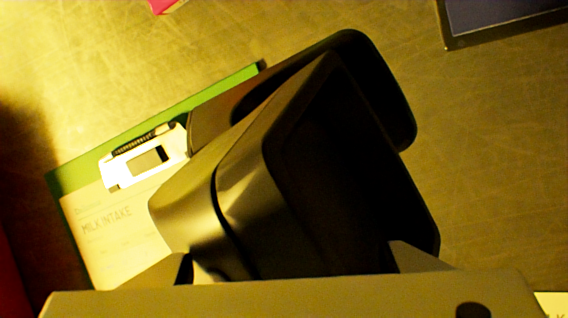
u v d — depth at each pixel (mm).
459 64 334
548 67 312
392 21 347
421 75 345
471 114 336
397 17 345
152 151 443
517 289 121
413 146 356
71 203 507
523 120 324
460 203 350
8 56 513
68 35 473
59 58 483
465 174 345
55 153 509
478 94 332
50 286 550
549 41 309
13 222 557
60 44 480
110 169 472
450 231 356
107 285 506
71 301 124
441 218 357
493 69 326
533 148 324
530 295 119
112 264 498
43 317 120
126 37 445
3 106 529
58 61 485
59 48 481
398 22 345
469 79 333
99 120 476
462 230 352
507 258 343
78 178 497
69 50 476
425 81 345
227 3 397
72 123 492
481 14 309
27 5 489
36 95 506
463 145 342
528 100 320
